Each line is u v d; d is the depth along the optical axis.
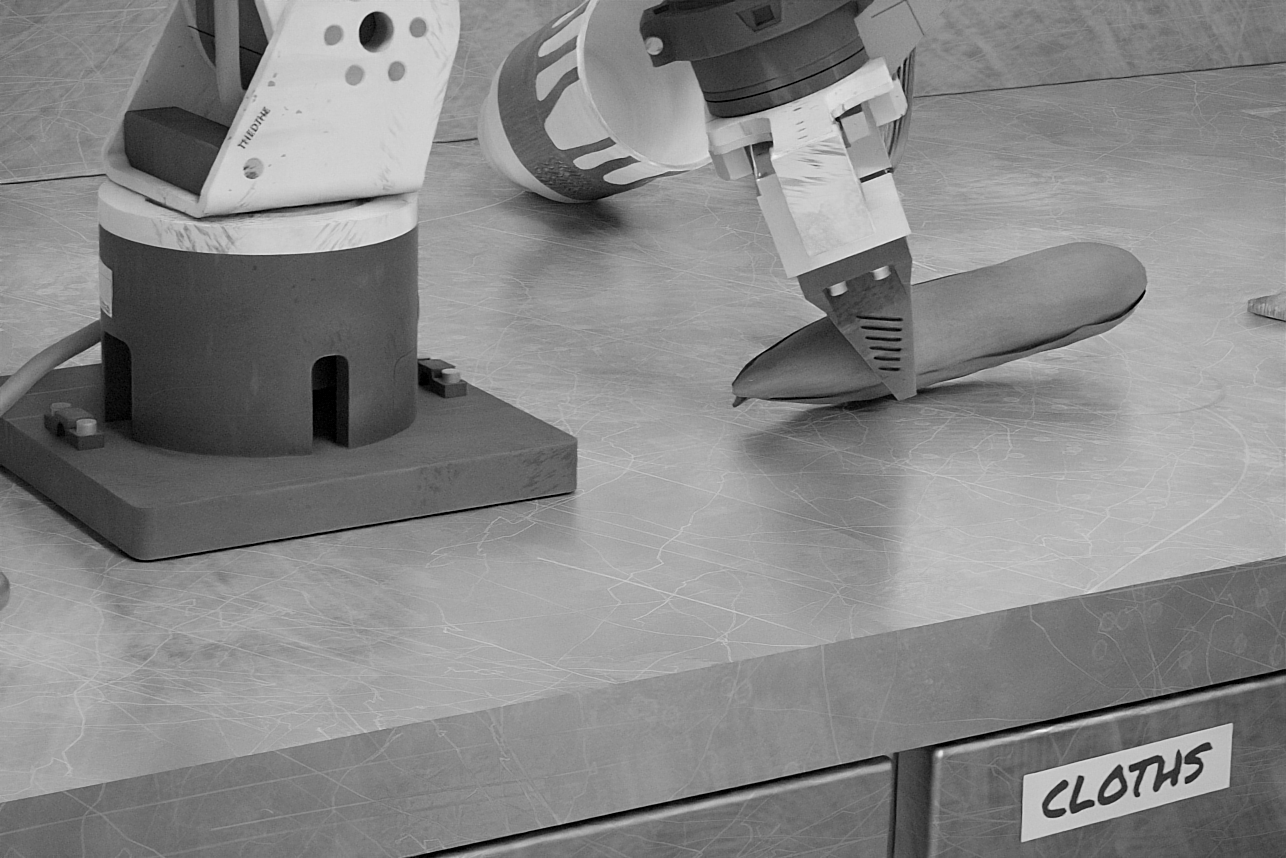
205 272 0.952
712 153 1.066
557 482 0.989
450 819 0.829
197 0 0.989
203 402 0.963
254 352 0.957
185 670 0.846
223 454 0.966
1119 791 0.948
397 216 0.973
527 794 0.839
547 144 1.318
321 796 0.807
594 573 0.925
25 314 1.174
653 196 1.379
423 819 0.825
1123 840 0.955
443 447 0.981
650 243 1.300
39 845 0.771
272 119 0.949
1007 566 0.940
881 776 0.901
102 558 0.927
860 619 0.895
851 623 0.892
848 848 0.902
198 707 0.822
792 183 0.988
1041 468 1.030
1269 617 0.959
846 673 0.883
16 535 0.944
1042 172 1.444
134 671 0.844
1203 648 0.949
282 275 0.952
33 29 1.357
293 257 0.952
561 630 0.881
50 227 1.299
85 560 0.925
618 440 1.047
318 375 0.986
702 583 0.920
